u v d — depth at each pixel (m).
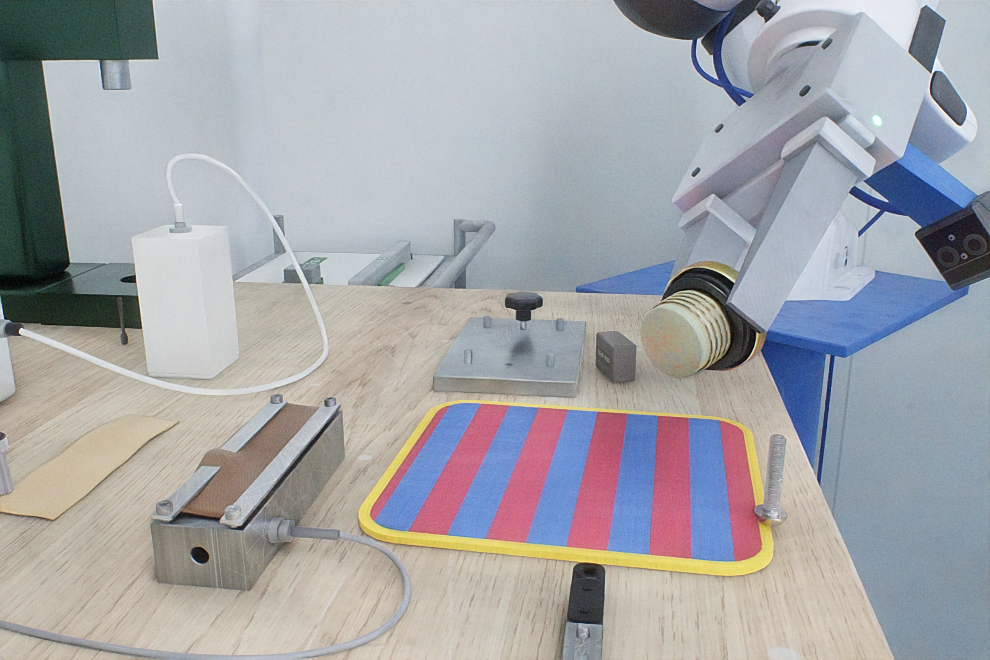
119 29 0.741
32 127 0.805
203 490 0.421
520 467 0.507
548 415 0.580
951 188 0.505
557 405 0.608
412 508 0.461
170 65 1.240
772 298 0.390
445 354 0.713
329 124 1.468
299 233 1.529
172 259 0.634
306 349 0.727
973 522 1.505
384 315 0.821
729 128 0.505
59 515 0.462
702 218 0.483
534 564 0.418
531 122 1.421
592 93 1.395
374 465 0.520
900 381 1.454
